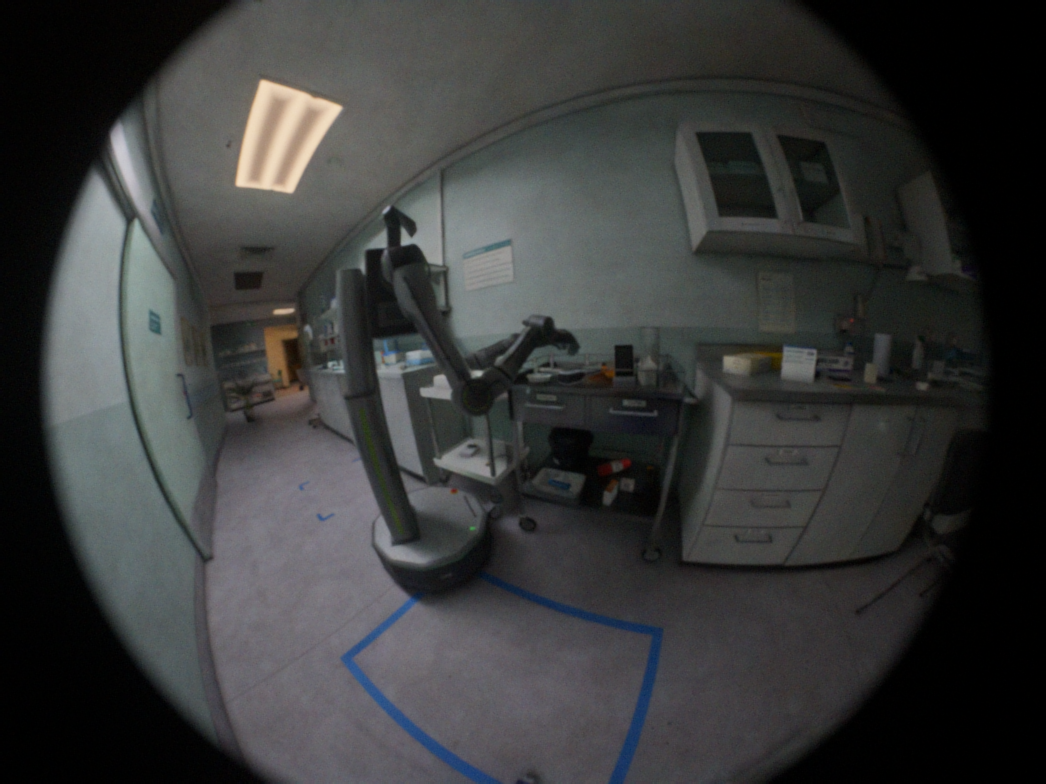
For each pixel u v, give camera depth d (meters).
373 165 1.331
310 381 3.381
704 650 0.369
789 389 0.453
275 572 0.663
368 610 0.643
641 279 1.114
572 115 0.982
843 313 0.537
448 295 1.776
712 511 0.637
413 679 0.393
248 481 1.381
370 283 0.617
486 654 0.525
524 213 1.333
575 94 0.860
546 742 0.202
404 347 2.188
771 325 0.802
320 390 2.558
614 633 0.557
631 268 1.126
